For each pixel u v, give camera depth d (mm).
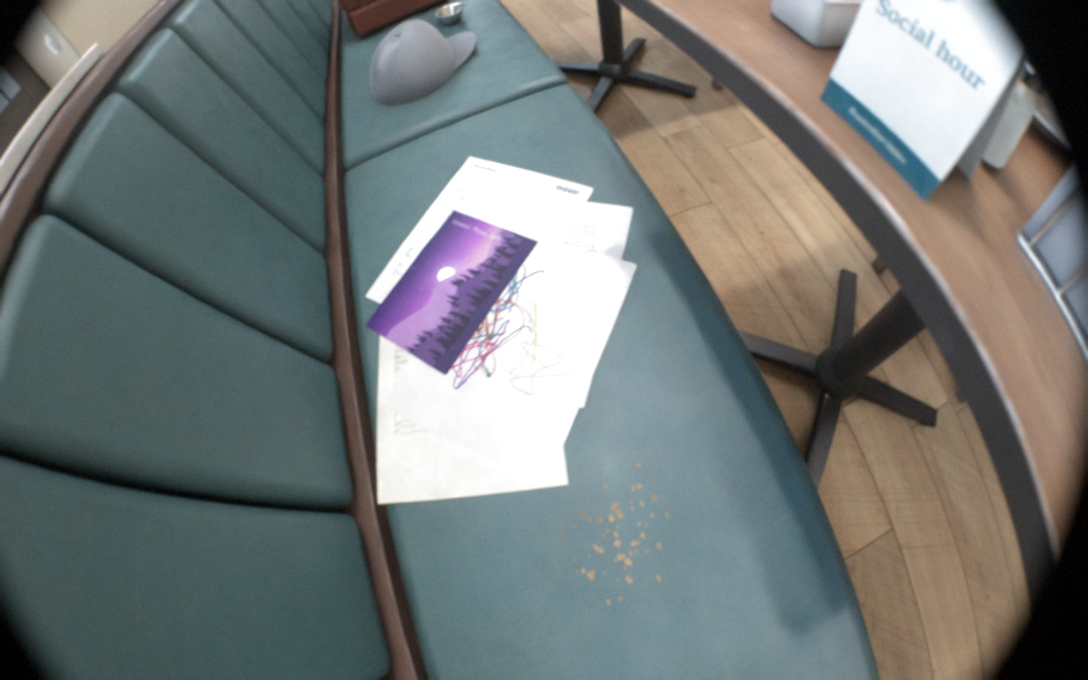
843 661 283
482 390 485
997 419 121
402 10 943
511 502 429
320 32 987
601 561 386
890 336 549
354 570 405
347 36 1017
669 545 379
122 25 365
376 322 557
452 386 495
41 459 170
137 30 331
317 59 895
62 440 183
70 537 160
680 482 401
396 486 460
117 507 204
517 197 594
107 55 293
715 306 470
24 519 133
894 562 626
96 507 188
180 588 221
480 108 721
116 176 282
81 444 196
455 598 397
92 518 182
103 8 318
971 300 136
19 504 134
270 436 383
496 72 750
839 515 704
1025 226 132
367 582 414
